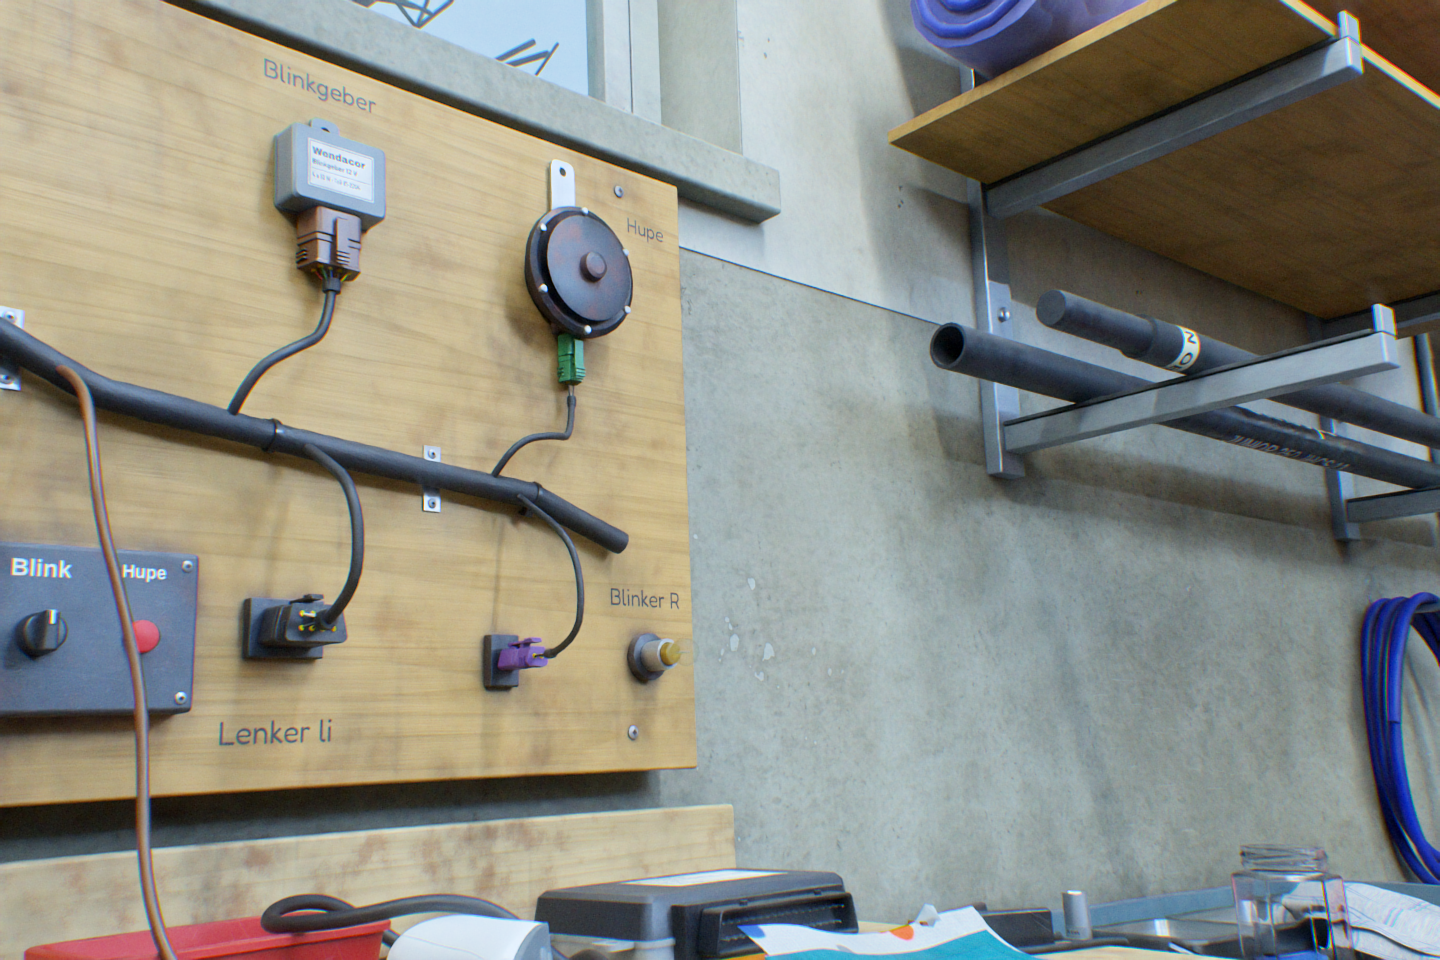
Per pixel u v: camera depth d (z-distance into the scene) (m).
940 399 1.293
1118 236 1.525
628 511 0.947
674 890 0.709
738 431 1.098
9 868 0.660
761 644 1.073
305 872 0.753
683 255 1.090
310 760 0.759
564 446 0.918
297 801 0.795
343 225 0.801
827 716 1.110
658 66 1.257
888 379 1.244
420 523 0.832
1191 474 1.594
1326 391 1.316
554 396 0.920
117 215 0.741
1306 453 1.536
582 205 0.968
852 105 1.275
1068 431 1.269
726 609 1.054
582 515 0.895
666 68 1.250
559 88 0.994
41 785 0.669
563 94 0.995
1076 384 1.233
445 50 0.929
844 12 1.290
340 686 0.778
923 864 1.158
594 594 0.913
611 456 0.945
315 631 0.727
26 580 0.659
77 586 0.673
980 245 1.361
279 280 0.797
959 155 1.301
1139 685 1.438
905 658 1.191
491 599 0.857
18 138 0.715
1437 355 2.164
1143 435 1.537
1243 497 1.669
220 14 0.828
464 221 0.895
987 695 1.260
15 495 0.683
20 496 0.684
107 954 0.650
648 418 0.975
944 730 1.209
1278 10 1.086
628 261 0.951
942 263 1.331
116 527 0.711
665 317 1.004
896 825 1.144
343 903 0.700
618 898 0.696
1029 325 1.417
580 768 0.881
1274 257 1.617
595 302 0.913
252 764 0.737
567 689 0.885
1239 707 1.569
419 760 0.804
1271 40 1.130
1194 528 1.576
